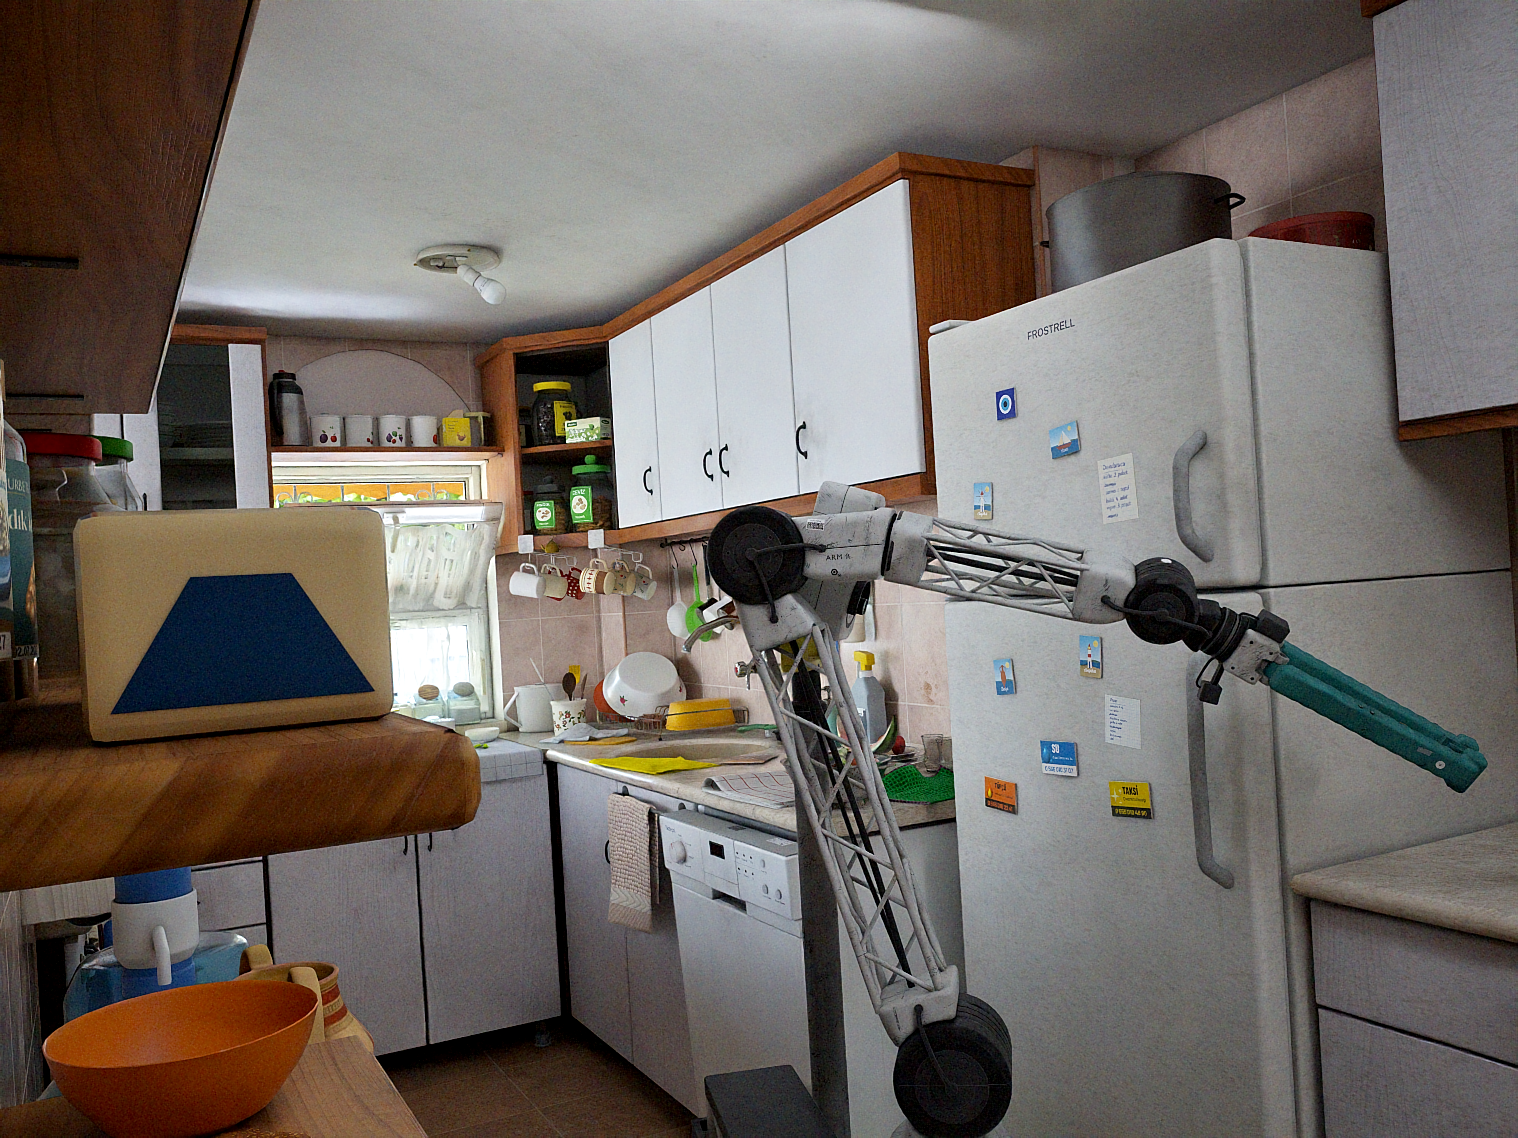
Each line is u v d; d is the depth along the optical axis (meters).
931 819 2.476
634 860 3.084
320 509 0.276
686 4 1.922
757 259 3.053
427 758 0.245
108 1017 0.884
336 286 3.463
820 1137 1.498
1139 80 2.328
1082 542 2.024
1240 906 1.775
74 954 1.950
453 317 3.920
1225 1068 1.812
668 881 3.066
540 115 2.329
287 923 3.415
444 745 0.247
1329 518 1.849
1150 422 1.882
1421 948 1.625
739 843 2.512
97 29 0.480
